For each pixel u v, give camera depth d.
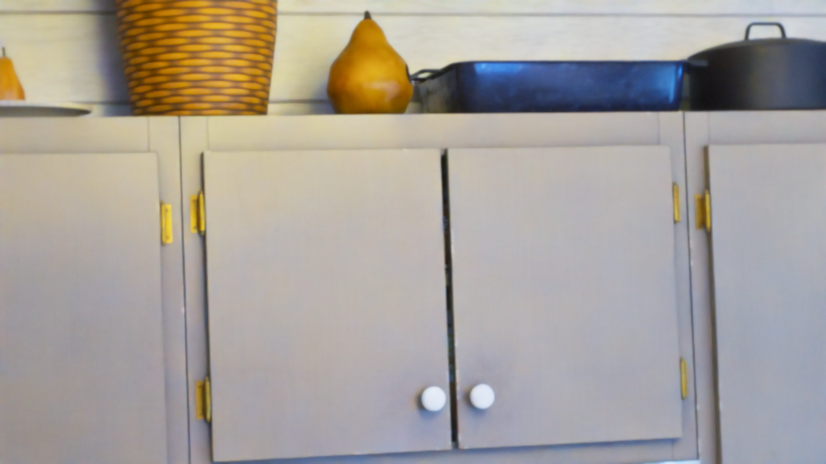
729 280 3.021
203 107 2.919
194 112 2.920
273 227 2.852
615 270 2.976
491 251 2.931
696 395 3.018
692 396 3.016
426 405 2.863
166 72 2.919
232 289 2.833
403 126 2.928
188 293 2.836
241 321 2.834
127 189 2.804
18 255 2.762
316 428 2.852
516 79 2.996
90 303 2.783
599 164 2.979
